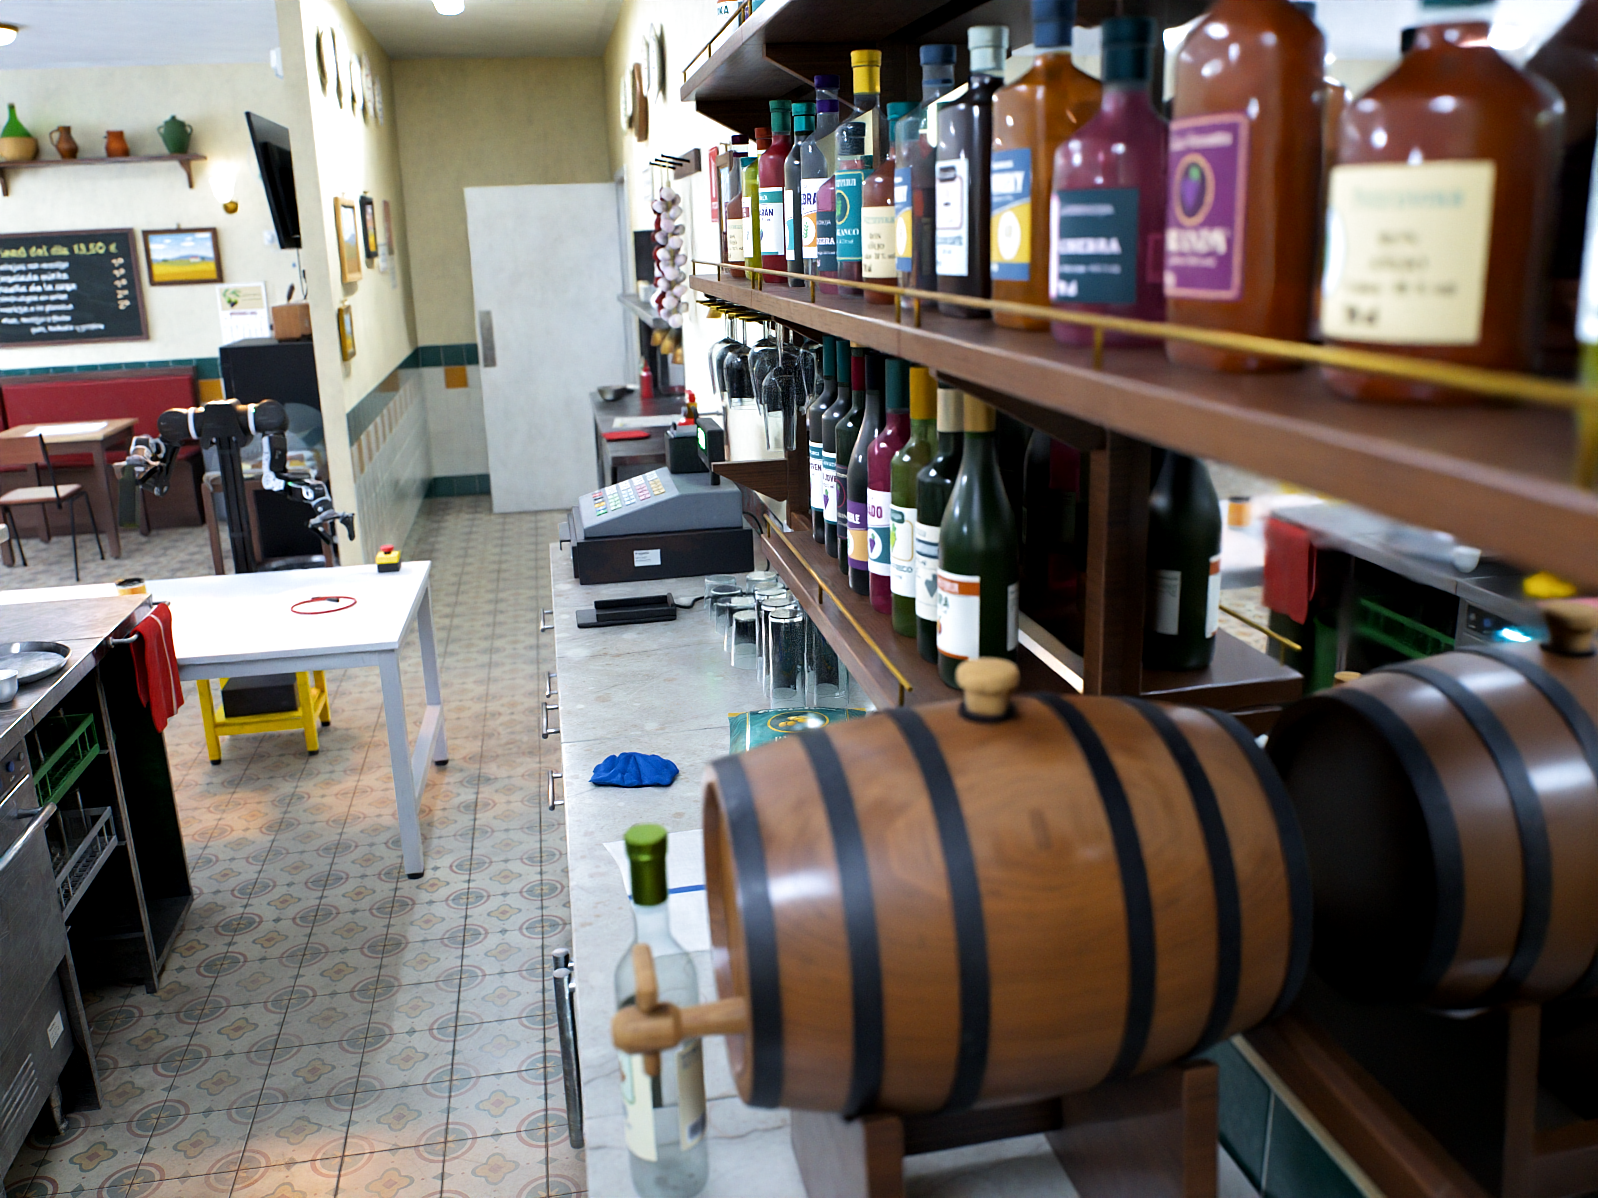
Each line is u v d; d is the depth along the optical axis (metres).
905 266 1.278
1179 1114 0.849
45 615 3.009
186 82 7.884
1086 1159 1.022
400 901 3.452
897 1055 0.781
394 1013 2.946
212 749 4.374
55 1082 2.501
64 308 8.057
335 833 3.861
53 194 7.892
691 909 1.520
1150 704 0.913
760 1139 1.128
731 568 3.000
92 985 3.076
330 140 5.372
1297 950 0.837
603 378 8.122
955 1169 1.083
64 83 7.745
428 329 8.563
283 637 3.434
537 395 8.103
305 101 4.930
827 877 0.779
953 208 1.148
